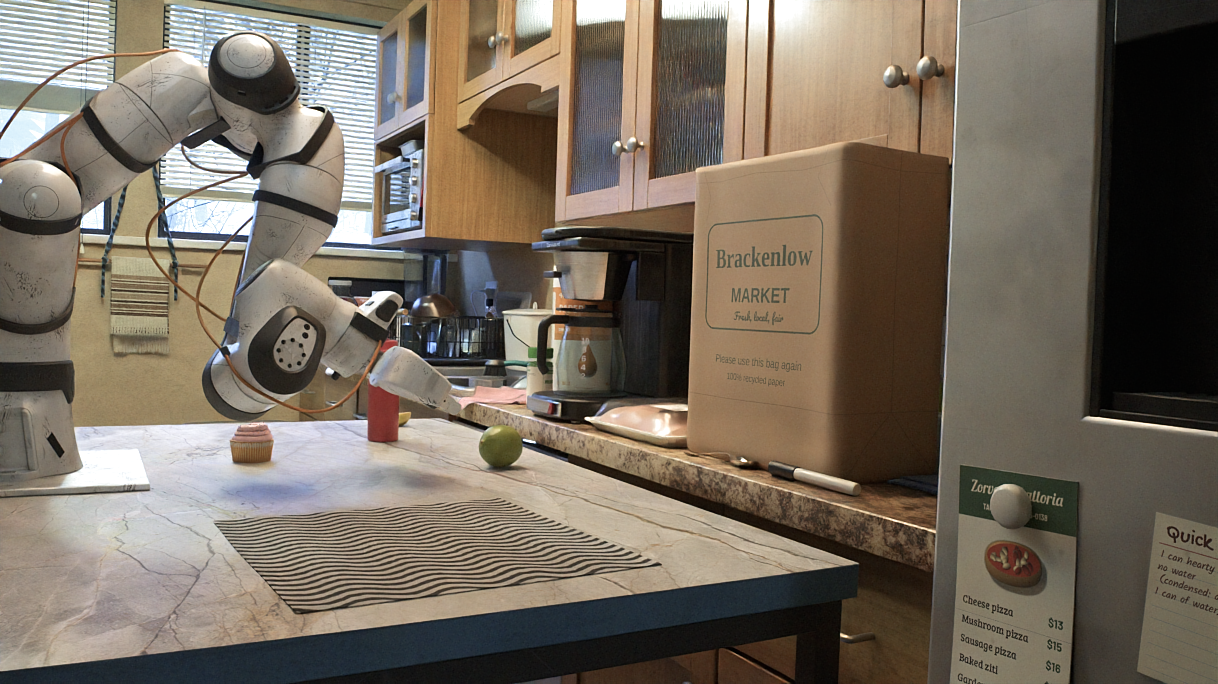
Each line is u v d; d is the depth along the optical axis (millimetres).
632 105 2012
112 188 1267
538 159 3107
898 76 1317
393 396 1645
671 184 1876
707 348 1339
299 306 1217
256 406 1219
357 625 706
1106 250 621
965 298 720
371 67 3777
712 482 1230
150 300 3395
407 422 1924
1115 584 609
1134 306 638
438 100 2938
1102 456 619
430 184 2939
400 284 3882
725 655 1243
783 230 1208
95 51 3311
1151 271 645
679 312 1727
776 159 1220
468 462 1461
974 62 714
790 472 1146
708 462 1284
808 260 1168
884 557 998
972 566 709
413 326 2998
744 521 1211
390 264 3863
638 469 1393
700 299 1353
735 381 1283
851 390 1125
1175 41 599
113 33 3339
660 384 1722
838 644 939
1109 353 627
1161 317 653
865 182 1124
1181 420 575
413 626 718
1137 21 602
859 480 1142
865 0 1420
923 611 950
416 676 732
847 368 1121
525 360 2916
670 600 829
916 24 1322
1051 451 653
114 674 620
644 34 1972
